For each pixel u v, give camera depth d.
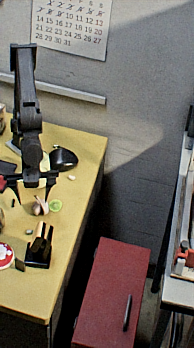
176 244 1.360
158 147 1.925
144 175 2.011
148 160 1.967
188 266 1.294
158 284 2.223
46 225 1.523
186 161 1.677
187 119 1.788
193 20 1.629
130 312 1.543
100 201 2.135
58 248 1.458
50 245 1.352
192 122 1.752
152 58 1.732
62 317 1.561
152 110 1.843
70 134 1.904
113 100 1.855
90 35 1.730
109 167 2.026
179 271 1.266
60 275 1.380
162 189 2.030
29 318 1.273
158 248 2.217
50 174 1.435
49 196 1.625
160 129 1.880
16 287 1.323
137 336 2.062
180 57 1.709
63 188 1.665
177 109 1.819
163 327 1.329
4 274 1.351
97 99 1.847
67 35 1.748
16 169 1.704
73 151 1.826
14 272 1.362
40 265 1.382
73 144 1.858
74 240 1.505
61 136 1.886
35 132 1.359
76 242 1.575
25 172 1.338
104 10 1.671
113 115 1.890
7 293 1.302
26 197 1.605
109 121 1.908
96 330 1.472
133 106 1.851
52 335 1.406
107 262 1.694
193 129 1.766
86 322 1.490
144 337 2.062
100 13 1.679
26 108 1.349
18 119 1.342
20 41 1.802
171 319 1.712
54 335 1.448
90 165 1.778
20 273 1.363
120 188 2.073
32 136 1.333
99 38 1.730
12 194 1.606
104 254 1.721
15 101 1.625
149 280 2.315
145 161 1.973
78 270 1.774
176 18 1.637
